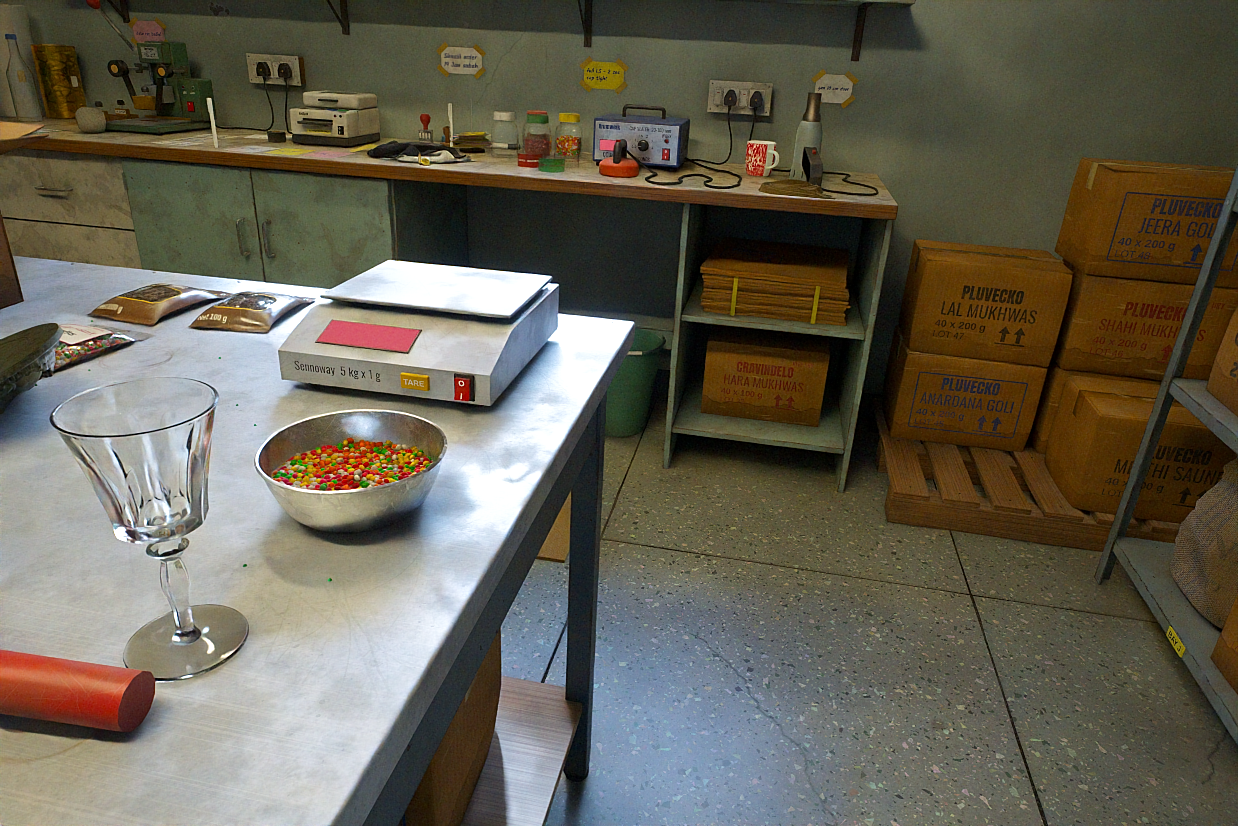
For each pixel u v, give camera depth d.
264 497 0.661
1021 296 2.298
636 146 2.371
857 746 1.517
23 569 0.561
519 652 1.706
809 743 1.518
